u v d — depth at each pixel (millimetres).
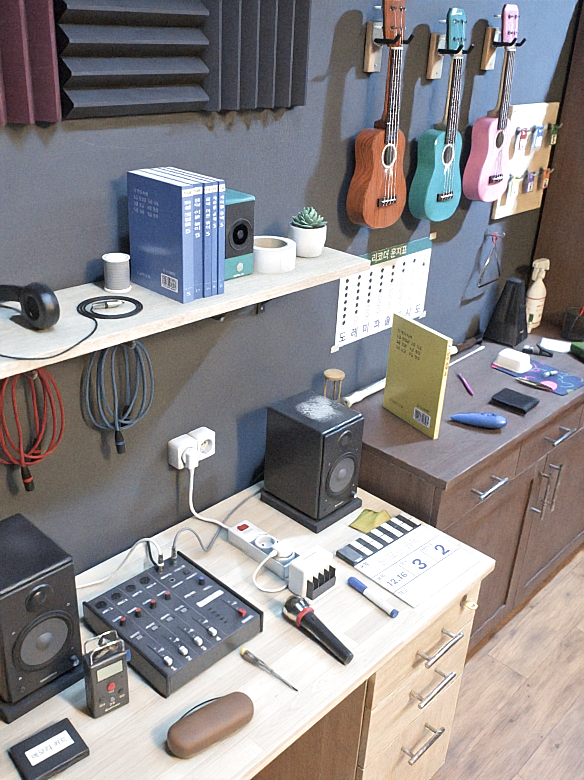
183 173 1410
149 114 1450
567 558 2990
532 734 2239
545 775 2118
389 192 1928
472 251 2514
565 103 2590
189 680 1401
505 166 2305
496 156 2251
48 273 1408
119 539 1774
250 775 1260
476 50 2150
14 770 1227
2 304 1349
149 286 1454
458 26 1945
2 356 1138
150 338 1638
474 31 2113
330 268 1638
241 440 1976
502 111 2194
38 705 1339
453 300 2532
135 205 1411
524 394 2250
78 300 1386
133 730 1306
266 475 1907
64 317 1309
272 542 1739
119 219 1480
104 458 1658
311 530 1832
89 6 1246
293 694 1393
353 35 1775
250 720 1325
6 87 1222
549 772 2127
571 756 2177
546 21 2368
